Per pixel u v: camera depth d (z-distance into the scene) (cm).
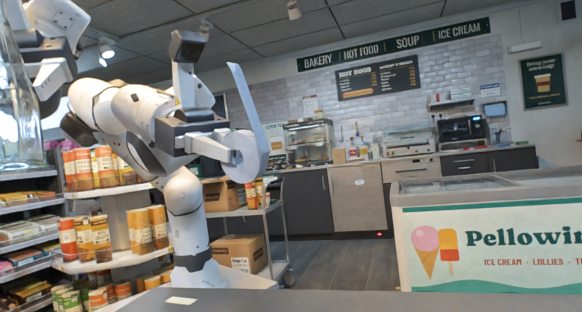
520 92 384.0
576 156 370.9
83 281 176.5
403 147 410.7
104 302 157.4
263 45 425.8
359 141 445.4
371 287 254.5
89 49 361.5
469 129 364.2
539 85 376.6
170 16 313.1
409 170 357.7
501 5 384.5
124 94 56.5
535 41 371.7
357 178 380.8
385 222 373.9
